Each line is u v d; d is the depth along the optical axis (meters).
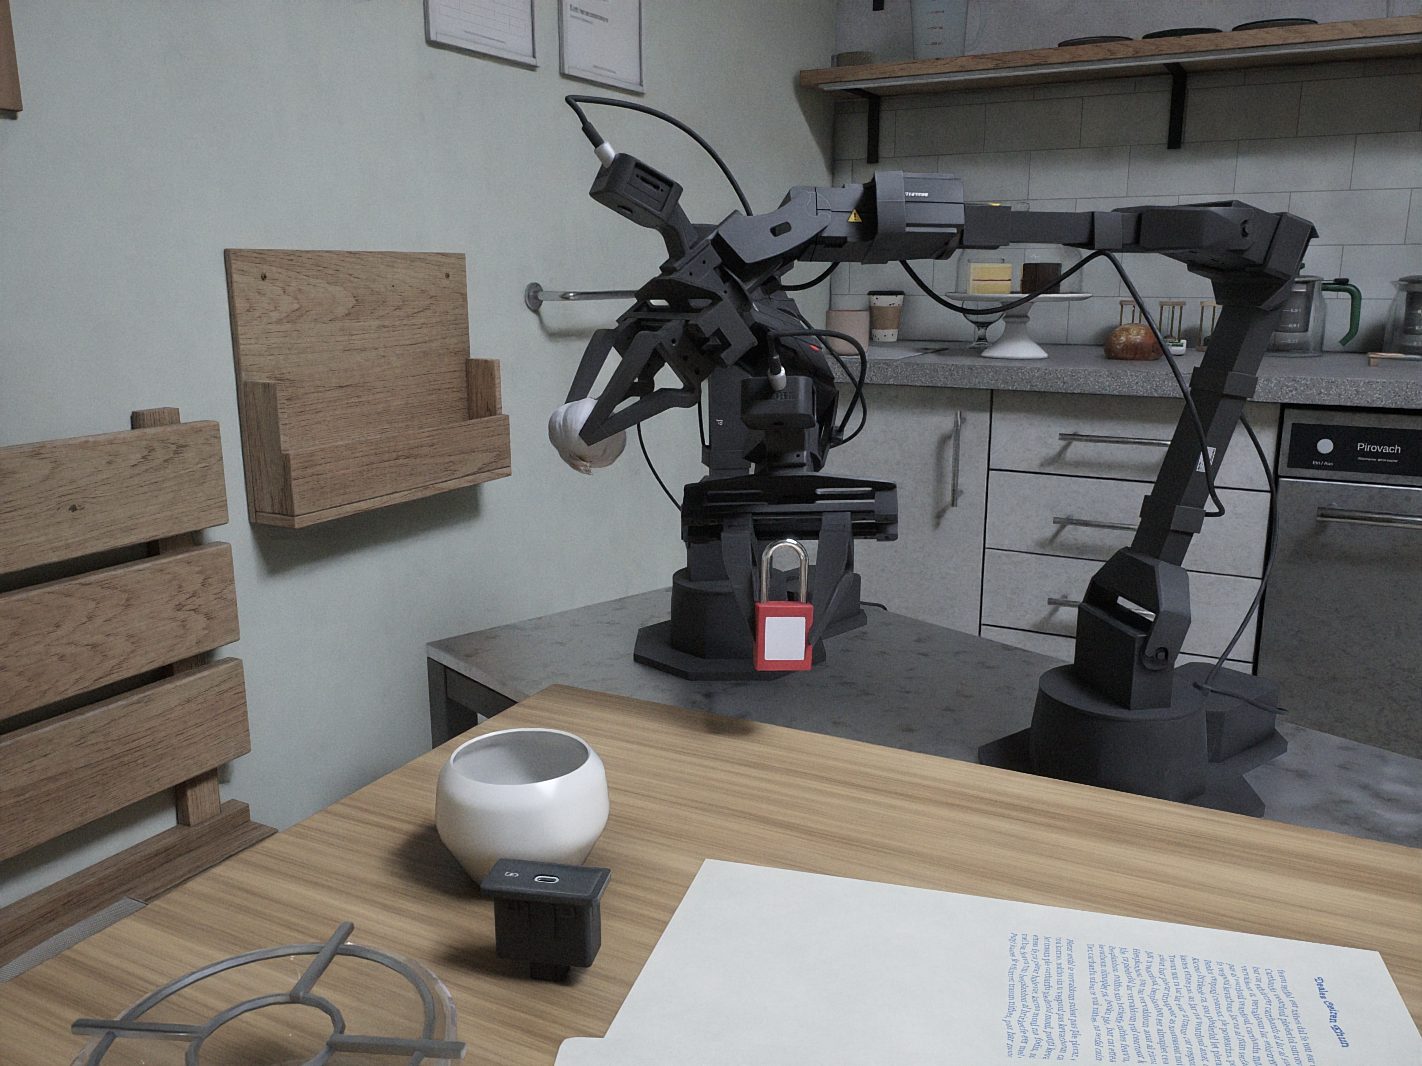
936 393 2.018
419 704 1.575
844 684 1.144
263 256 1.255
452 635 1.621
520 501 1.727
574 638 1.289
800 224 0.748
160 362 1.173
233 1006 0.409
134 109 1.119
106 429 1.129
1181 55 2.041
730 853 0.636
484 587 1.672
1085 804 0.693
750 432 0.856
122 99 1.107
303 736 1.396
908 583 2.114
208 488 1.184
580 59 1.734
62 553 1.053
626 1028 0.487
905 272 2.584
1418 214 2.106
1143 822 0.670
